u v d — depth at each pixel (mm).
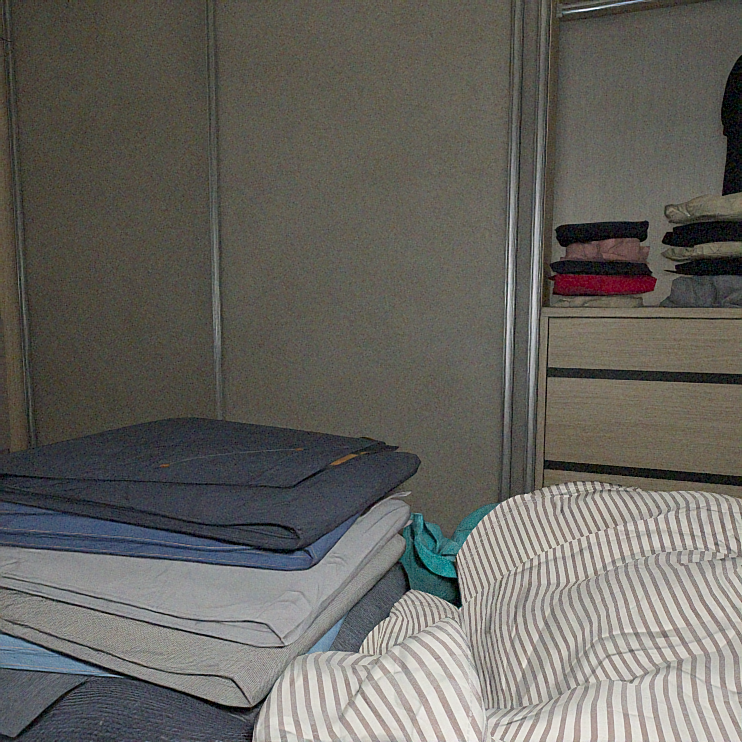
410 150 1585
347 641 459
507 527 474
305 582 362
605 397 1569
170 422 633
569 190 2035
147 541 392
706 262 1534
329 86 1638
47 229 2082
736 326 1456
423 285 1610
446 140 1552
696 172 1908
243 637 329
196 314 1922
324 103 1648
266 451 510
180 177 1890
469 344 1586
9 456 489
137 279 1982
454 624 242
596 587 348
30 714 355
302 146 1681
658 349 1516
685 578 300
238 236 1775
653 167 1946
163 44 1861
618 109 1962
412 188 1593
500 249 1536
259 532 365
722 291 1533
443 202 1570
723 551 365
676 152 1921
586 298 1604
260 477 437
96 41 1940
